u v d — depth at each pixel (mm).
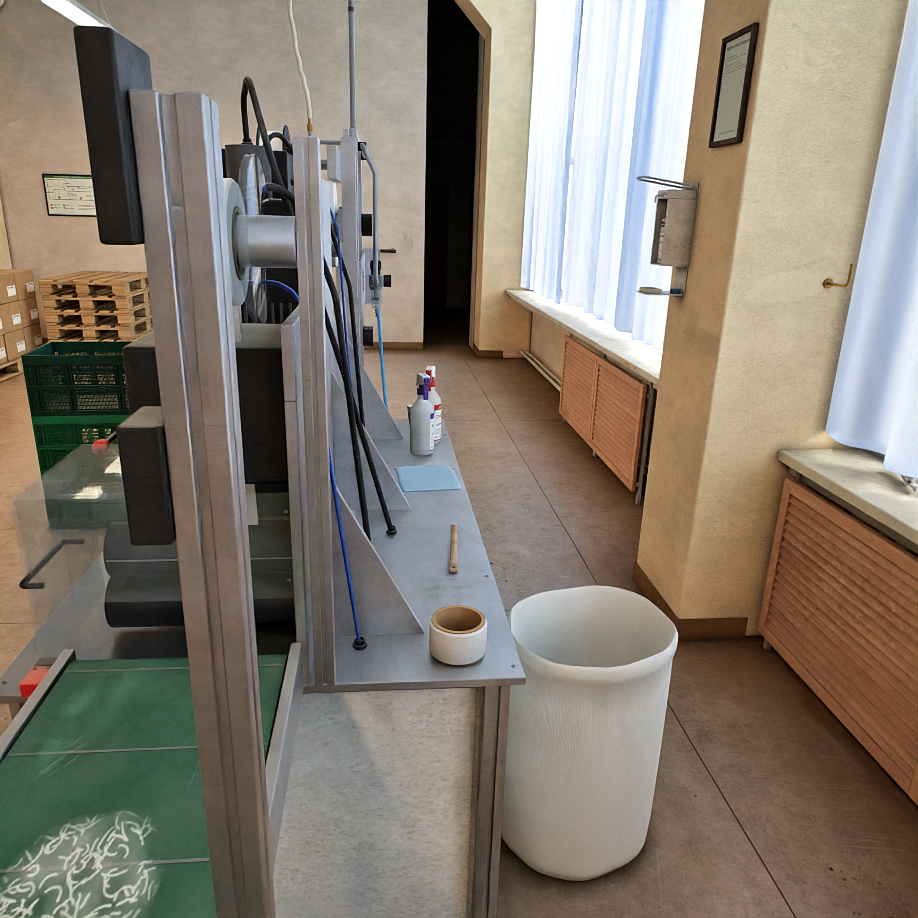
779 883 1808
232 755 404
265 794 444
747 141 2280
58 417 3486
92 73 282
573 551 3592
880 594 2108
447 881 1336
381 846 1294
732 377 2523
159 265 317
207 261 318
